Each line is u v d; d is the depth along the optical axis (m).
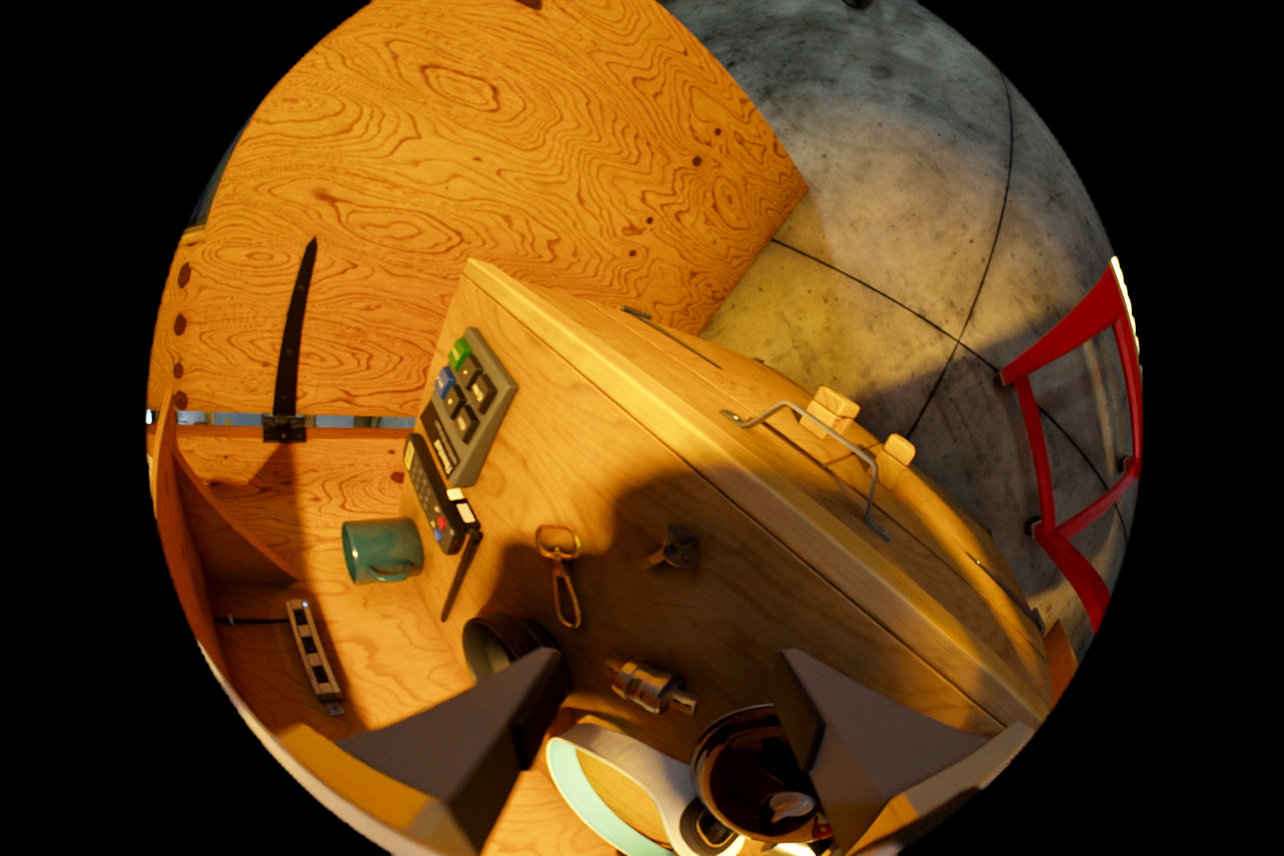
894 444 0.367
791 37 0.979
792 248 1.084
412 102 0.359
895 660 0.144
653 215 0.802
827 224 1.008
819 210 1.019
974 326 0.768
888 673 0.145
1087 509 0.417
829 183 0.991
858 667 0.156
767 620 0.188
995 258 0.704
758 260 1.144
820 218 1.019
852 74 0.872
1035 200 0.560
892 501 0.335
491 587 0.337
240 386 0.434
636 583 0.238
